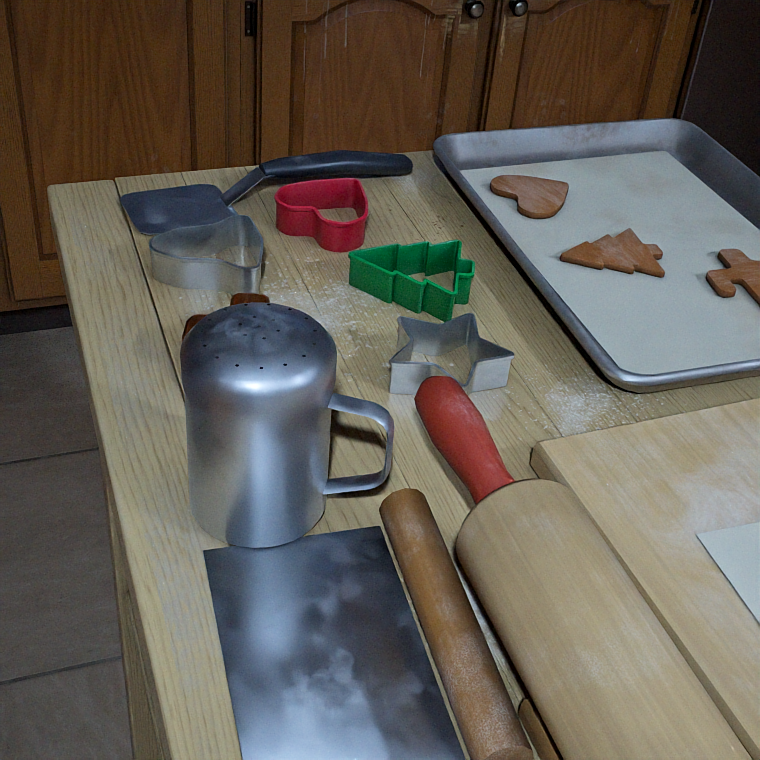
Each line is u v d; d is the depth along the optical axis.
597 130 0.913
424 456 0.602
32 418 1.960
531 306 0.728
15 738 1.453
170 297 0.705
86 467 1.871
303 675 0.480
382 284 0.713
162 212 0.785
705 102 2.247
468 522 0.487
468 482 0.526
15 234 1.924
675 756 0.382
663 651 0.419
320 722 0.462
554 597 0.439
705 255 0.795
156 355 0.655
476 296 0.733
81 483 1.840
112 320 0.680
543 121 2.149
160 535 0.540
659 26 2.109
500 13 1.980
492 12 1.990
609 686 0.407
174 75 1.846
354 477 0.546
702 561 0.529
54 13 1.721
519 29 2.006
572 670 0.418
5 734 1.456
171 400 0.623
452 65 2.005
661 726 0.390
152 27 1.785
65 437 1.927
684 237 0.814
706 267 0.782
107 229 0.765
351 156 0.827
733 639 0.492
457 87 2.037
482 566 0.473
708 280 0.762
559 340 0.700
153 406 0.618
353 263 0.720
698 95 2.230
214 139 1.939
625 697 0.401
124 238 0.757
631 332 0.709
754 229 0.832
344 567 0.532
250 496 0.515
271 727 0.458
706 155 0.905
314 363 0.491
